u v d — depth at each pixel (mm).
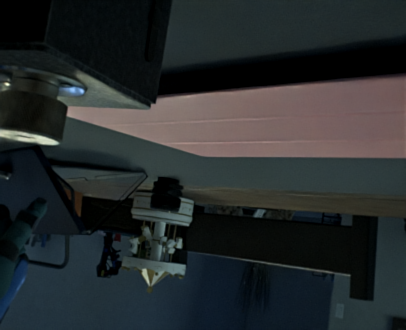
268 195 749
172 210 715
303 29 210
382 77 212
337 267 994
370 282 957
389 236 5123
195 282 9104
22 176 638
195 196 912
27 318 7285
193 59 261
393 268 5048
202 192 835
